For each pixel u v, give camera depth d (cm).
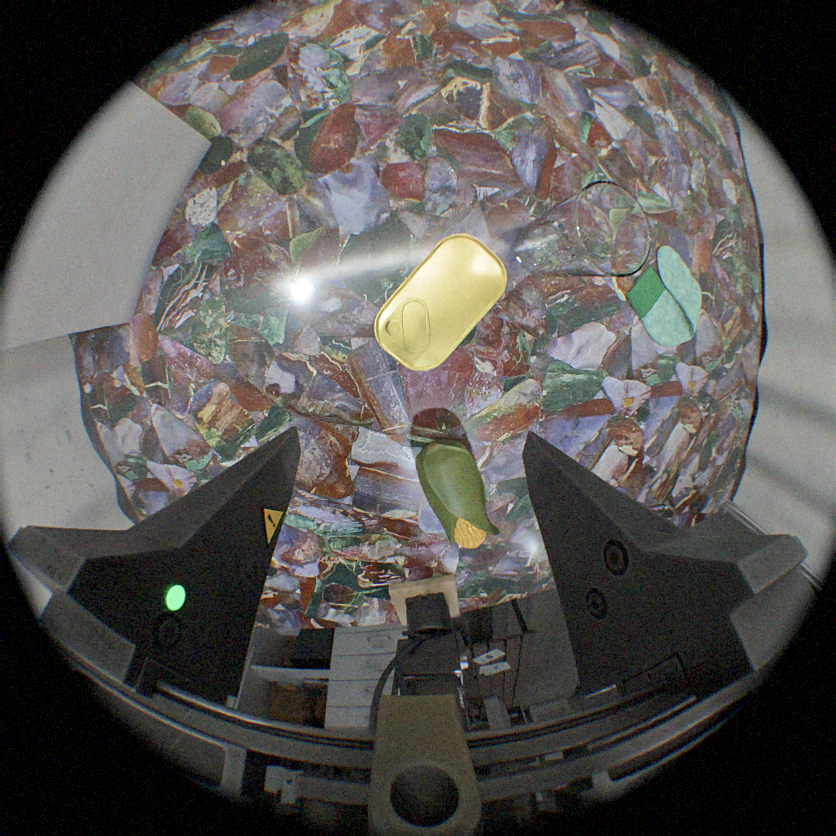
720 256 28.5
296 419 31.3
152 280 24.7
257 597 6.8
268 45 16.7
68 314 15.4
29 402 17.8
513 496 36.6
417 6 16.3
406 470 34.1
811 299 21.1
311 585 39.1
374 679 110.4
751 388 36.1
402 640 32.8
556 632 198.4
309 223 25.3
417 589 38.5
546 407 33.2
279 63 18.1
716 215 26.5
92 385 27.1
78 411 27.3
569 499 7.3
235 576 6.0
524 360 31.3
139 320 25.8
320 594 39.8
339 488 34.2
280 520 8.3
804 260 20.3
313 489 34.0
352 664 118.2
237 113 19.9
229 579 5.7
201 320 27.0
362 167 24.0
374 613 41.9
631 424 35.1
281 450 8.3
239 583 6.1
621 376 32.9
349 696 101.0
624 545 5.2
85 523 24.8
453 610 40.8
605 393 33.4
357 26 17.1
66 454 24.2
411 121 22.6
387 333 21.5
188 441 30.9
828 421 21.0
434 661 26.5
